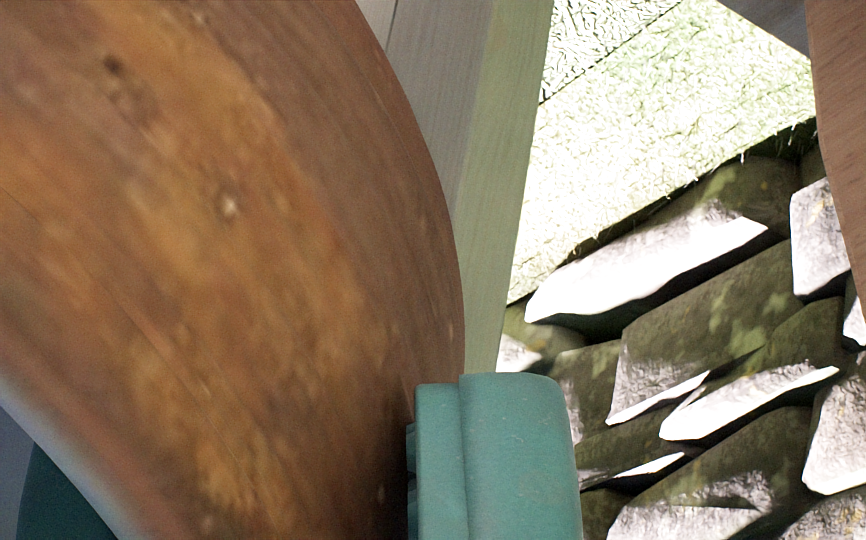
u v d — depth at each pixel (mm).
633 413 1990
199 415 130
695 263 1999
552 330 2173
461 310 180
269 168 147
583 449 2045
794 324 1806
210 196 140
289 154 149
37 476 144
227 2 151
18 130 128
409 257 163
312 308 146
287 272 144
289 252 145
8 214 123
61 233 126
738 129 1910
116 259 129
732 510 1802
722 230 1942
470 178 1210
